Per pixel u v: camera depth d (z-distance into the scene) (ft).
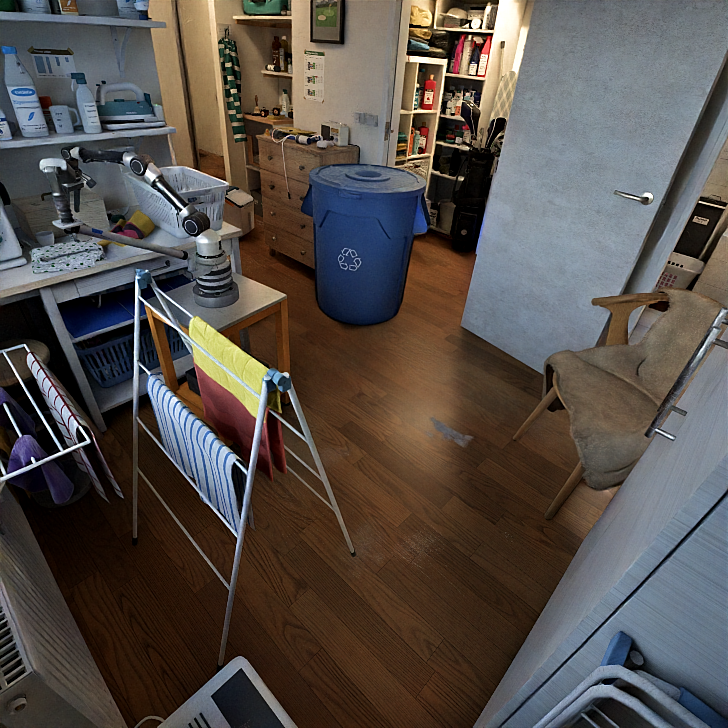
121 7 5.352
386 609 4.519
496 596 4.703
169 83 14.043
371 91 8.784
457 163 12.828
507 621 4.492
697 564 1.286
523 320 8.050
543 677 2.071
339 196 7.362
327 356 8.152
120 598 4.399
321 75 9.490
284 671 3.989
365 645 4.222
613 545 2.218
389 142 9.113
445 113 12.369
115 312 5.848
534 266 7.496
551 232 7.042
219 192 5.872
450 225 13.779
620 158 5.876
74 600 4.341
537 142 6.714
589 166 6.232
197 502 5.407
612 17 5.367
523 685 2.222
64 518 5.077
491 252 8.104
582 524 5.525
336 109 9.600
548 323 7.654
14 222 5.919
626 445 4.510
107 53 5.798
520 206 7.320
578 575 3.043
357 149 9.497
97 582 4.509
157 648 4.057
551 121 6.435
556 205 6.822
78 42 5.512
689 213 5.942
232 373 2.826
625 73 5.478
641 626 1.527
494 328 8.657
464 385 7.724
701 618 1.346
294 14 9.315
